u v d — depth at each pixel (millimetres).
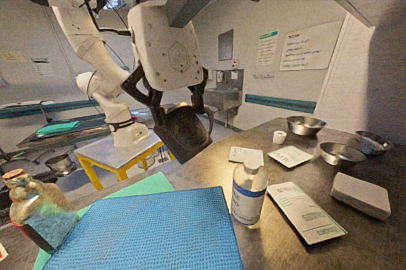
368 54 632
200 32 3027
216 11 2480
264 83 2081
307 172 461
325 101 811
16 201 230
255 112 2373
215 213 339
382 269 234
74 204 386
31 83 2203
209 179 452
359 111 706
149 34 156
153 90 194
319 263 245
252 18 1959
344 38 680
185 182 445
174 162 550
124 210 356
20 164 2130
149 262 254
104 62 547
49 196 264
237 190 279
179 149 233
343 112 758
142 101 182
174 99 3753
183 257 259
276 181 430
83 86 587
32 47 2092
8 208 1386
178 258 258
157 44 164
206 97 2692
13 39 1972
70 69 2405
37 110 2323
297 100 1744
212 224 315
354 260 247
